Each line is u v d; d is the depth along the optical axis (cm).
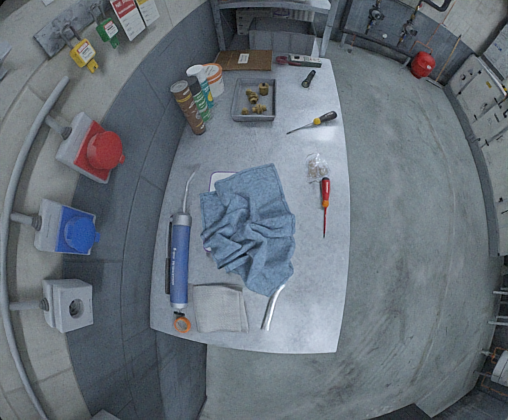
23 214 11.8
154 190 54.5
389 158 157.7
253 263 48.9
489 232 134.0
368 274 133.3
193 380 84.9
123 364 32.0
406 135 165.7
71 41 10.6
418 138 165.6
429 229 140.7
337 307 51.5
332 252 55.6
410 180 152.5
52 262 18.2
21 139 9.8
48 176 17.1
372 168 154.7
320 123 66.7
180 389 64.6
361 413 96.3
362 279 132.6
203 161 63.0
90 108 23.0
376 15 120.5
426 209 145.4
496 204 121.7
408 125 169.7
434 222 142.2
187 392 72.4
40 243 14.5
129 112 35.4
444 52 136.1
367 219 143.8
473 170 158.8
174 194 60.3
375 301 127.7
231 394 109.0
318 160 62.8
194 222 58.0
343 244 56.1
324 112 68.1
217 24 63.2
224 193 55.4
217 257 53.3
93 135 23.0
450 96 186.6
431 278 129.3
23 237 12.2
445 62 153.7
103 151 23.9
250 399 107.7
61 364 12.8
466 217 142.7
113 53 22.2
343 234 56.9
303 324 50.5
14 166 9.2
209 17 55.8
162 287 53.1
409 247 137.4
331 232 57.1
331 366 115.2
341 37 202.3
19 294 9.5
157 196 56.7
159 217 59.3
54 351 12.6
